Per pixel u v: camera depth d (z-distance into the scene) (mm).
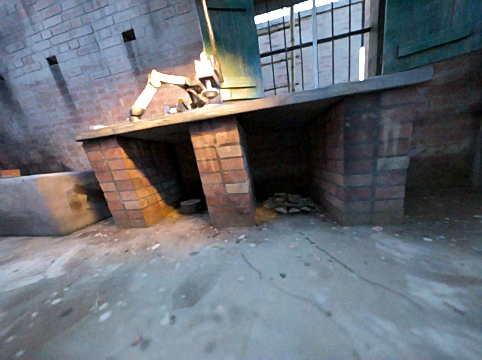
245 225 867
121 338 366
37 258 778
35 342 378
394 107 602
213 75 752
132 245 805
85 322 415
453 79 1007
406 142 625
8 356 354
